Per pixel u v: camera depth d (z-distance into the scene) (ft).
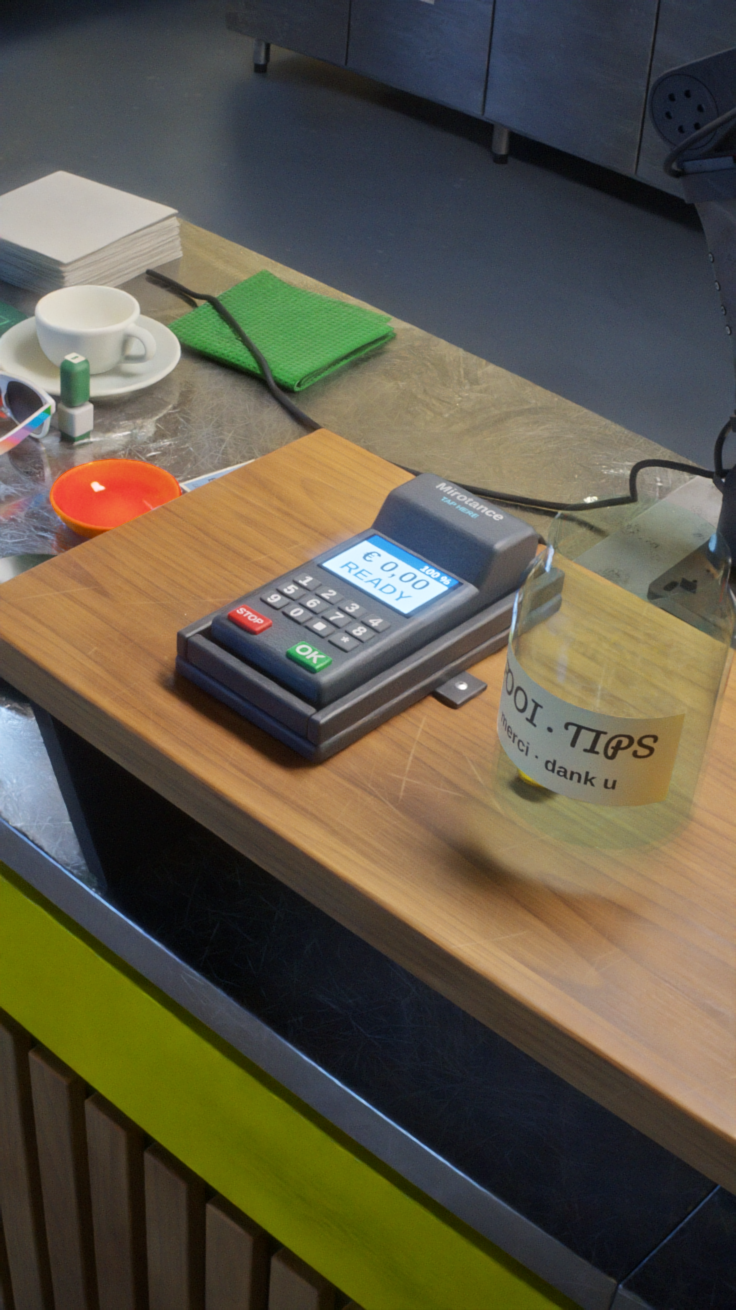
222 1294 4.009
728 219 4.076
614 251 13.451
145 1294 4.427
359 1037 3.332
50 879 3.684
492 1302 3.237
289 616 2.971
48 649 3.059
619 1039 2.459
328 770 2.866
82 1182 4.334
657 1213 3.045
